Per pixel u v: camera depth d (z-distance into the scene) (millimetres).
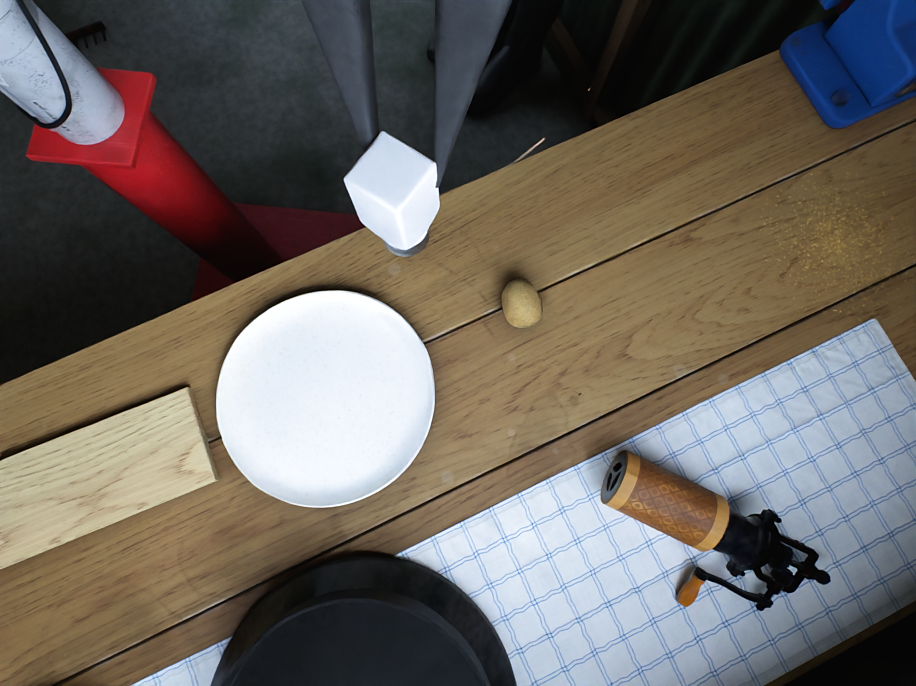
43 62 545
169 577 494
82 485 497
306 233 1474
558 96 1577
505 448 520
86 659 481
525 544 502
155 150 716
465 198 568
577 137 584
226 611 489
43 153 656
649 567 499
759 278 555
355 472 505
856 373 537
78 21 1607
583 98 1533
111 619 487
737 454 520
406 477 513
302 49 1597
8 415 520
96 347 534
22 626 485
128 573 494
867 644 583
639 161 579
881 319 549
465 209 566
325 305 533
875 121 592
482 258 556
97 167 684
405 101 1568
